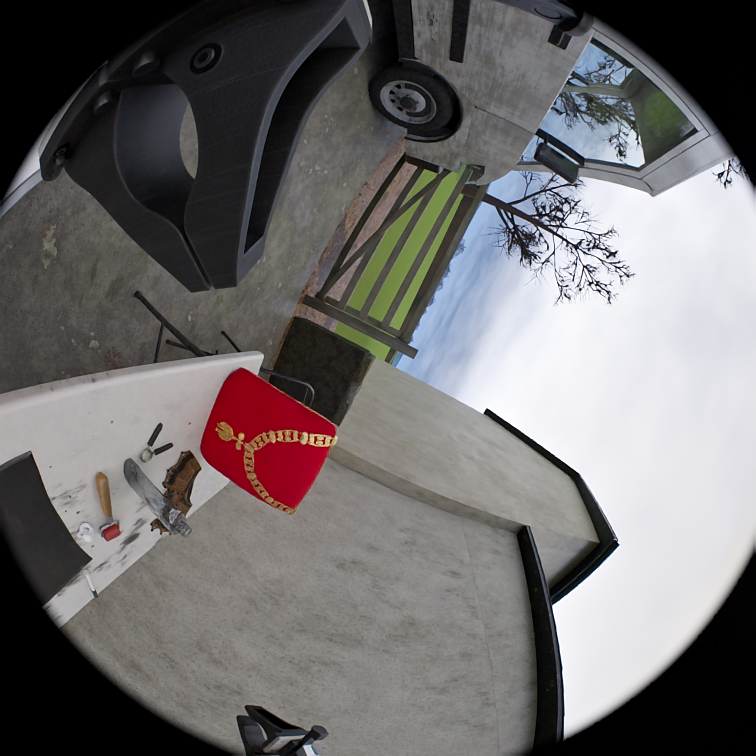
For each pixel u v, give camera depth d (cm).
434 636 72.5
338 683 35.3
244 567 77.4
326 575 96.6
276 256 149.5
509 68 37.2
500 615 91.2
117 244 42.2
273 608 63.9
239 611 53.5
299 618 64.5
